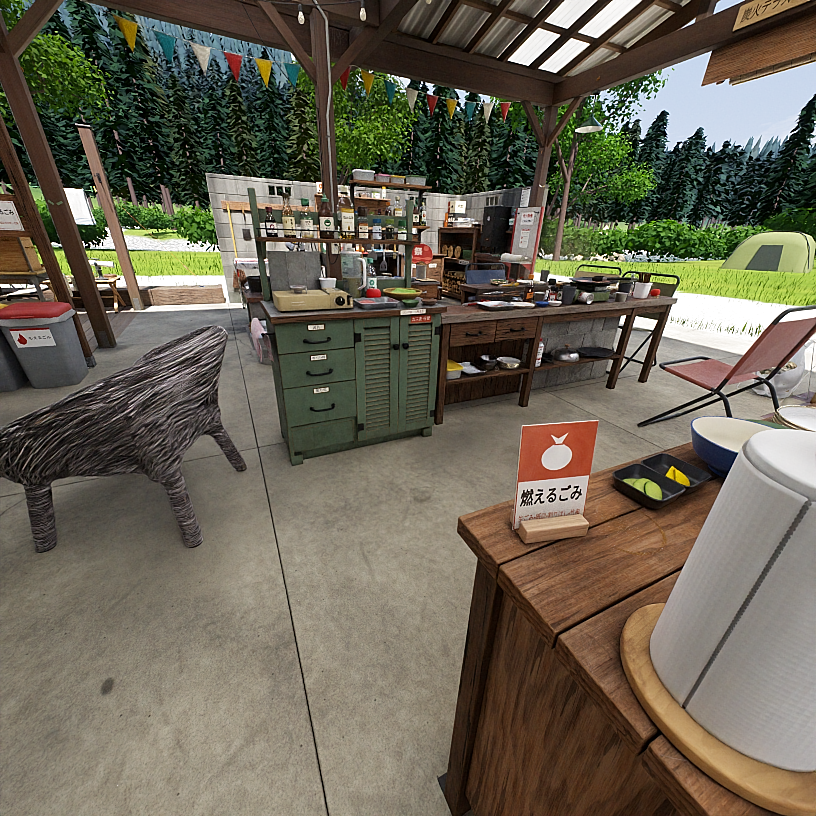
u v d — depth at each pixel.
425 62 3.920
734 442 0.681
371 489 1.805
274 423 2.389
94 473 1.330
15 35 2.796
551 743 0.471
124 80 40.737
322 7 2.823
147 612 1.211
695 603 0.287
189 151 41.367
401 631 1.171
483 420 2.513
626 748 0.364
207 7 3.115
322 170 3.245
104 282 4.917
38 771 0.870
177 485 1.394
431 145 46.491
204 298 5.919
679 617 0.304
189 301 5.850
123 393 1.112
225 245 5.746
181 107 39.982
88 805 0.822
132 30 3.033
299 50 2.883
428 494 1.783
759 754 0.276
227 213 5.599
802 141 33.770
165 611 1.214
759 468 0.242
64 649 1.106
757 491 0.240
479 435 2.323
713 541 0.274
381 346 1.889
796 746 0.263
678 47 3.438
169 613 1.208
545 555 0.463
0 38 2.757
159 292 5.643
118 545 1.456
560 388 3.087
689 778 0.280
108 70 39.478
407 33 3.902
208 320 4.937
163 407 1.244
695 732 0.292
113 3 2.911
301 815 0.810
